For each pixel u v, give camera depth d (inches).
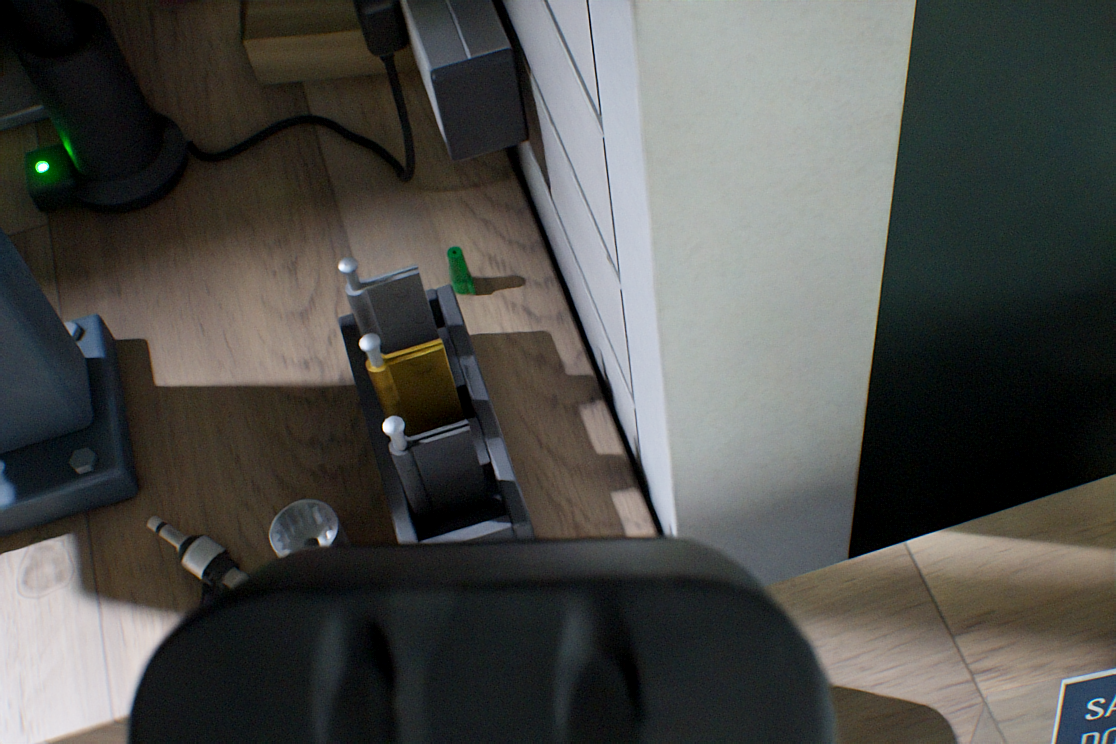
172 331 35.24
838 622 26.64
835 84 20.29
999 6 24.61
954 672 25.87
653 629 3.79
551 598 3.79
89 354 33.60
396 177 37.25
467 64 29.49
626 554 4.34
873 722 25.53
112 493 32.22
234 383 34.16
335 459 32.67
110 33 34.89
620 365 29.76
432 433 27.79
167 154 37.65
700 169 20.88
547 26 25.40
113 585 31.49
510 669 3.79
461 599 3.79
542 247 35.44
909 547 27.32
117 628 30.90
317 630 3.80
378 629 3.81
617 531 30.87
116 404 33.00
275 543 29.63
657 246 21.98
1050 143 27.99
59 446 32.24
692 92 19.61
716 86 19.65
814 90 20.26
